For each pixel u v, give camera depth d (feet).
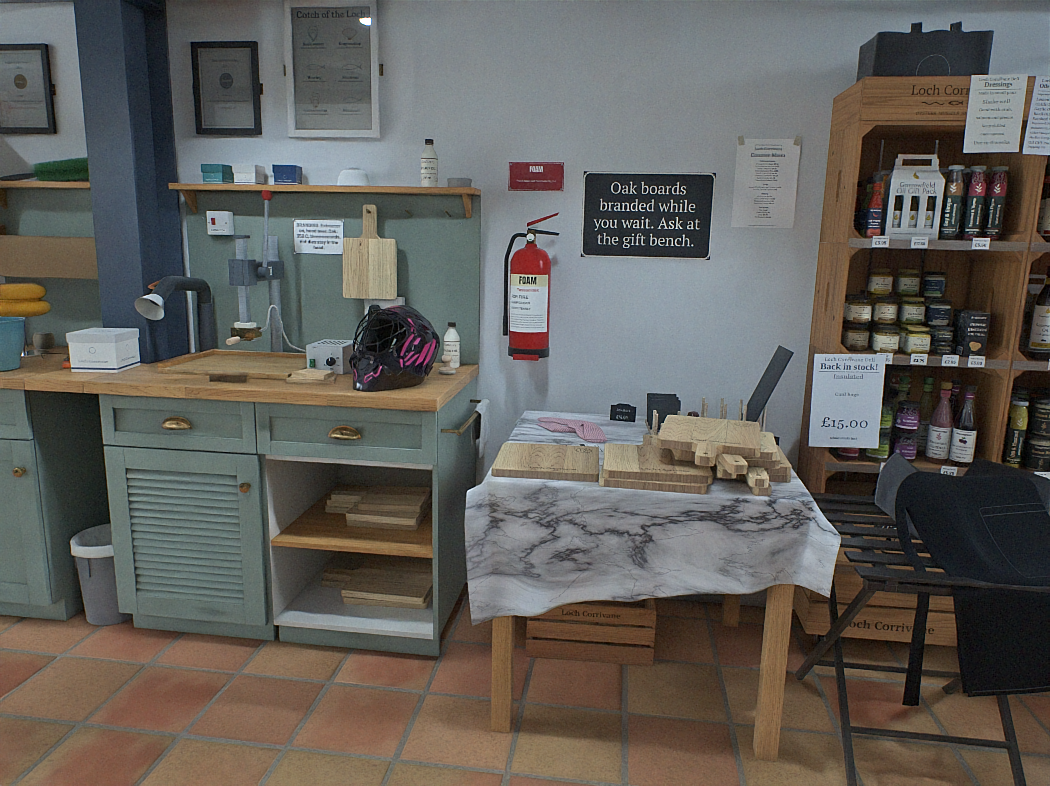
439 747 6.672
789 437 8.948
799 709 7.331
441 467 7.659
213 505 7.875
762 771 6.459
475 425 8.717
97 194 8.518
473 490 6.369
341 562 9.564
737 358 8.850
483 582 6.534
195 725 6.892
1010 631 5.614
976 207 7.198
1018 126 6.923
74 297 9.759
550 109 8.588
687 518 6.151
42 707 7.103
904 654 8.365
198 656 8.012
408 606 8.412
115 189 8.478
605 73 8.434
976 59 7.110
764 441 6.597
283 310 9.409
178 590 8.135
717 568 6.228
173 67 9.078
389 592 8.456
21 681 7.503
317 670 7.806
